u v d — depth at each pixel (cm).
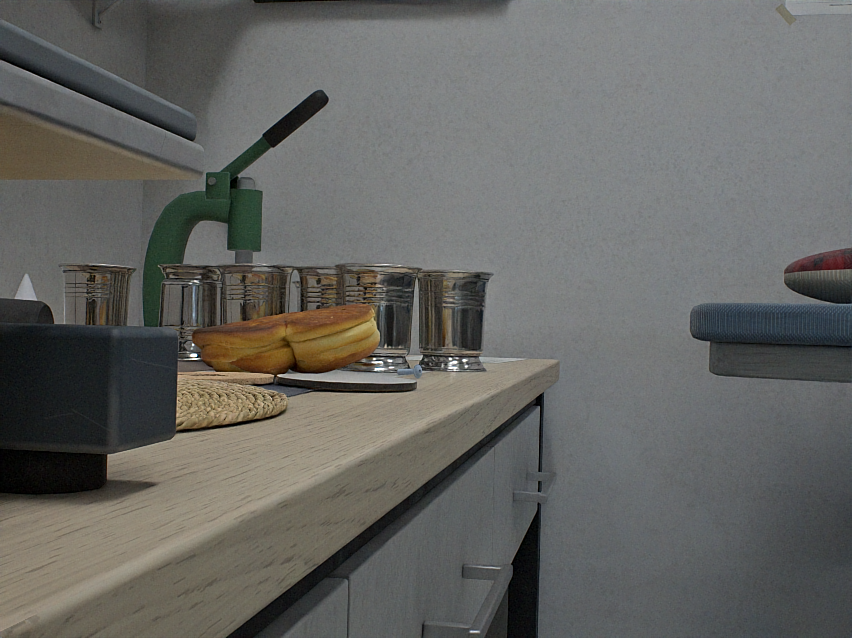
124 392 28.2
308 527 32.8
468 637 63.3
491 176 163.2
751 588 155.8
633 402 159.1
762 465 155.7
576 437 160.5
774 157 155.9
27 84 25.2
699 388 157.4
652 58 159.1
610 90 160.2
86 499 28.3
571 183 161.0
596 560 159.8
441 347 107.4
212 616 25.2
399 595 57.6
